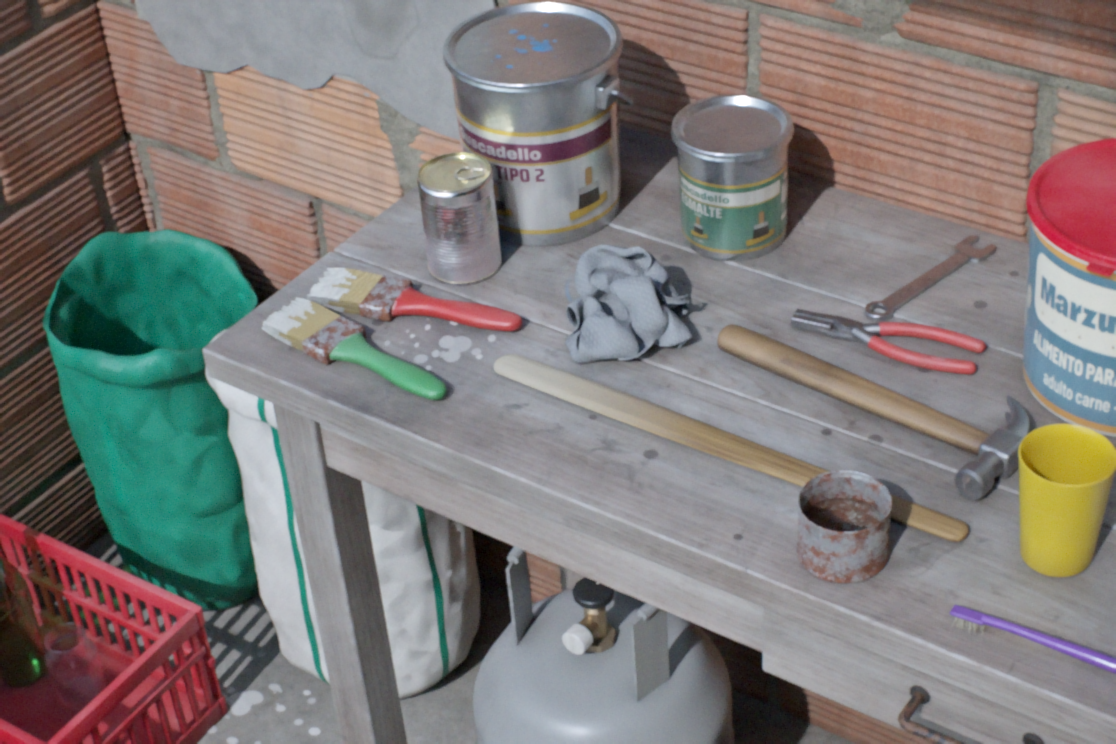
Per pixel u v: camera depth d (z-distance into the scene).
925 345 1.785
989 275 1.867
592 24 1.939
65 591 2.686
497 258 1.923
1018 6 1.776
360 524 2.015
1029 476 1.479
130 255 2.678
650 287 1.780
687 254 1.931
